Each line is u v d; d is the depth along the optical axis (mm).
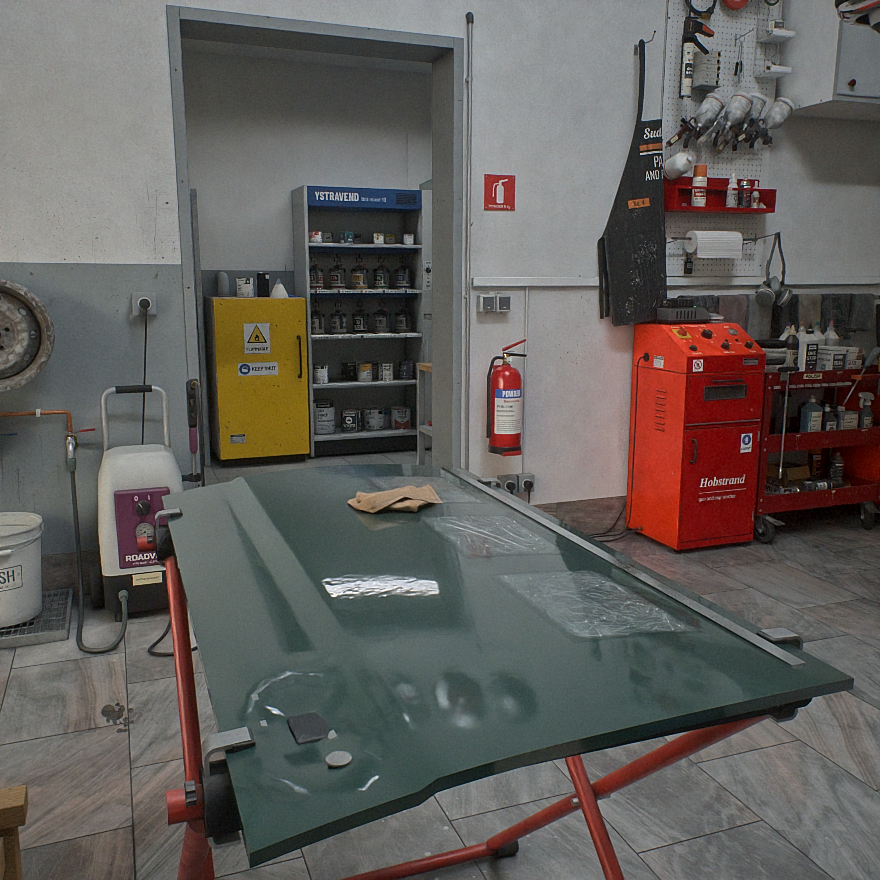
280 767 723
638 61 3916
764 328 4315
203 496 1589
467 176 3695
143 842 1946
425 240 6027
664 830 1988
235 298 5538
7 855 1650
